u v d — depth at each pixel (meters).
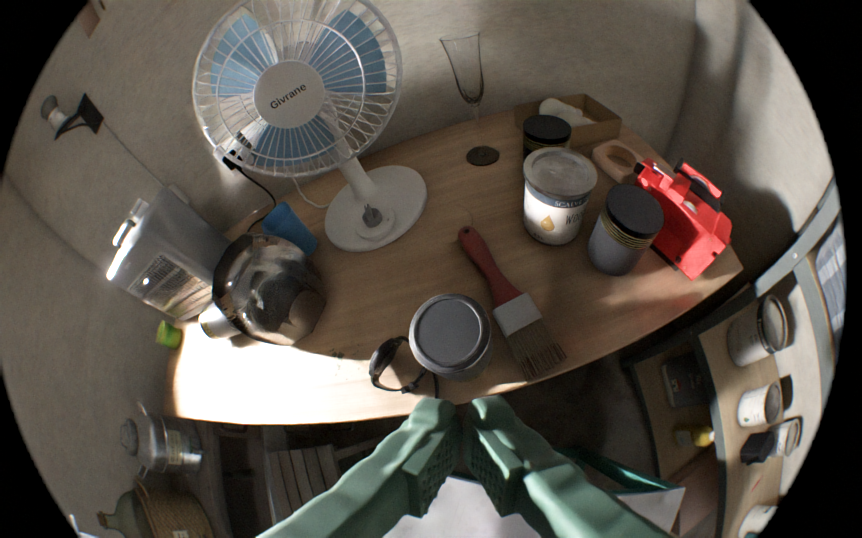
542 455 0.059
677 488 0.169
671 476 0.454
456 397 0.273
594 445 0.757
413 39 0.360
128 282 0.322
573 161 0.263
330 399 0.314
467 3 0.298
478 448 0.076
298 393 0.331
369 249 0.412
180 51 0.219
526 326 0.275
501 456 0.061
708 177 0.457
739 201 0.340
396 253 0.399
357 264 0.412
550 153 0.275
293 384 0.340
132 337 0.676
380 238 0.401
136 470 0.394
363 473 0.058
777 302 0.176
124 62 0.142
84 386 0.323
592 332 0.257
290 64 0.177
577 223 0.282
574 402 0.880
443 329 0.215
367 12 0.298
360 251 0.418
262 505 0.719
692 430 0.439
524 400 0.958
